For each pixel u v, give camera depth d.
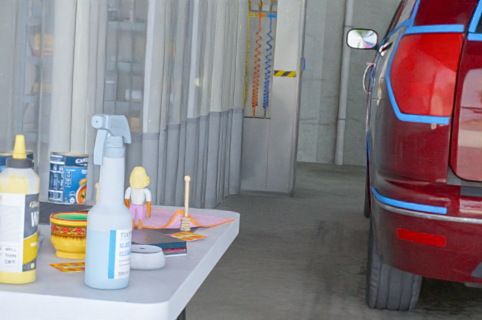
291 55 8.246
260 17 8.391
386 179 3.996
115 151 1.535
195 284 1.747
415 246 3.867
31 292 1.496
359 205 8.125
